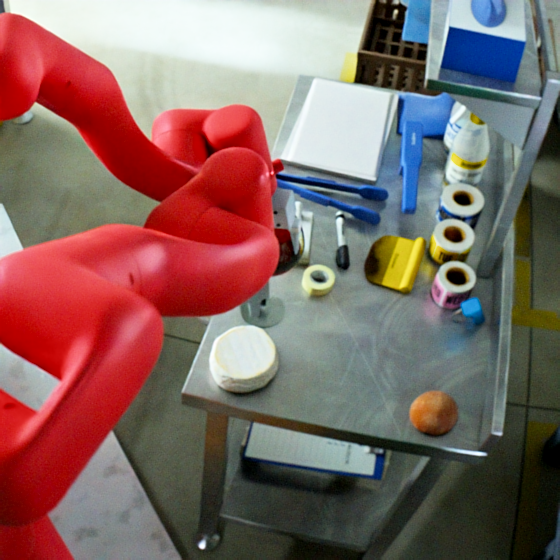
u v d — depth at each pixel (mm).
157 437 1897
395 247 1326
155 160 913
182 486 1766
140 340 506
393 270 1282
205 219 754
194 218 758
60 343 501
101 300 513
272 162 1040
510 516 1551
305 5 3677
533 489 1600
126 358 494
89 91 919
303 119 1641
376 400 1076
